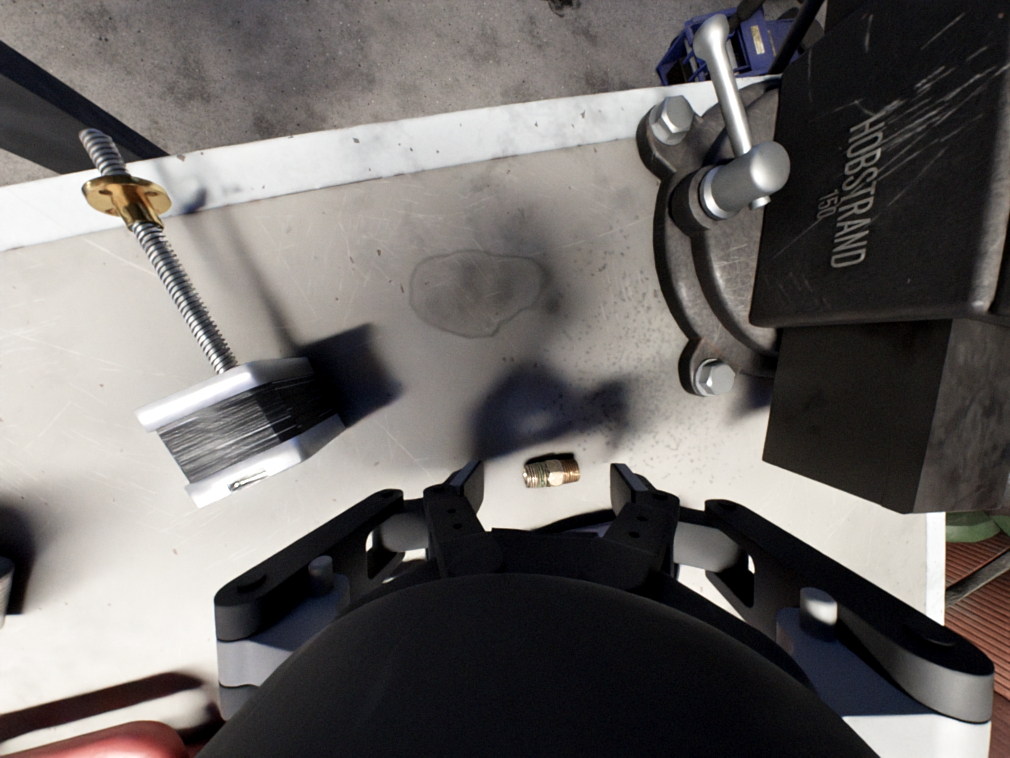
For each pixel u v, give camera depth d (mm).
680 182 150
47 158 420
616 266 164
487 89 960
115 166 102
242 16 820
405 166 140
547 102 148
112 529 132
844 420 122
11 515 125
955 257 86
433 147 141
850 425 120
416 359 150
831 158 119
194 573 141
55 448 125
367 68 891
